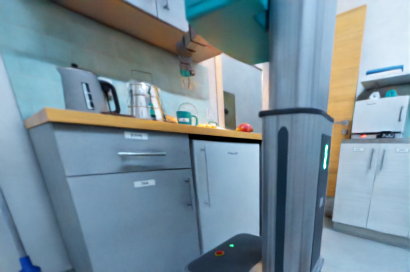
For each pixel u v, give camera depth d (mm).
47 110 567
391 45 1823
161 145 859
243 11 521
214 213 1182
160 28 1093
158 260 941
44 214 1012
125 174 768
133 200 807
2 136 868
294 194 617
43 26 902
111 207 750
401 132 1627
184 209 1007
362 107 1722
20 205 943
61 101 987
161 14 1014
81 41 1007
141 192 827
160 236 928
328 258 1476
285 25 533
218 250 1029
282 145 594
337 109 2074
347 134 2072
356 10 1793
